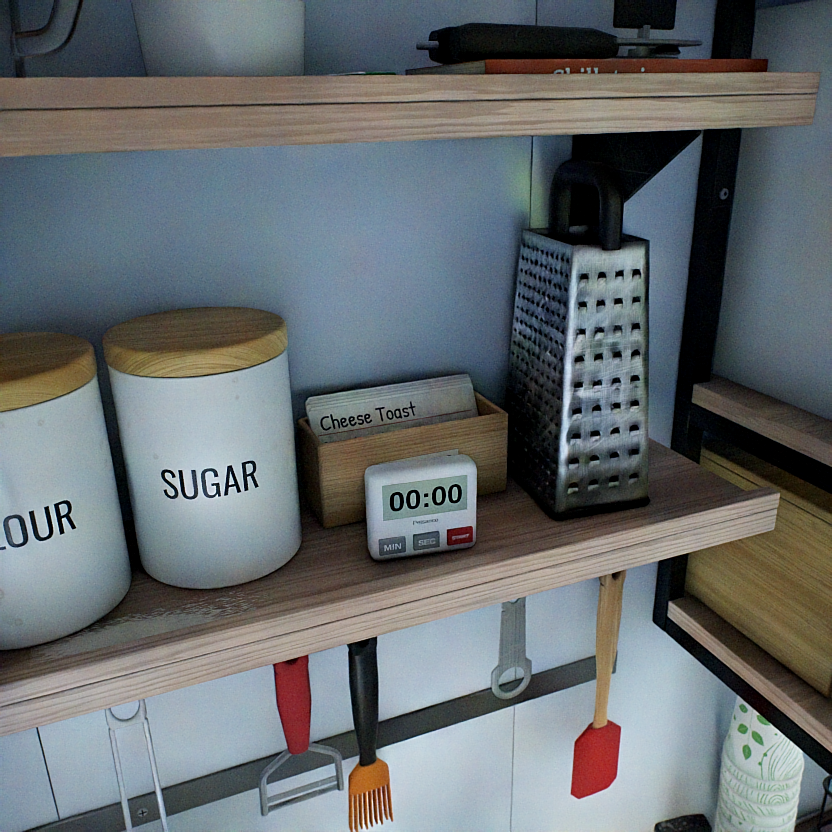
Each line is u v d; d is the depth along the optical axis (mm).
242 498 462
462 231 588
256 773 676
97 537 439
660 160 524
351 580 484
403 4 519
